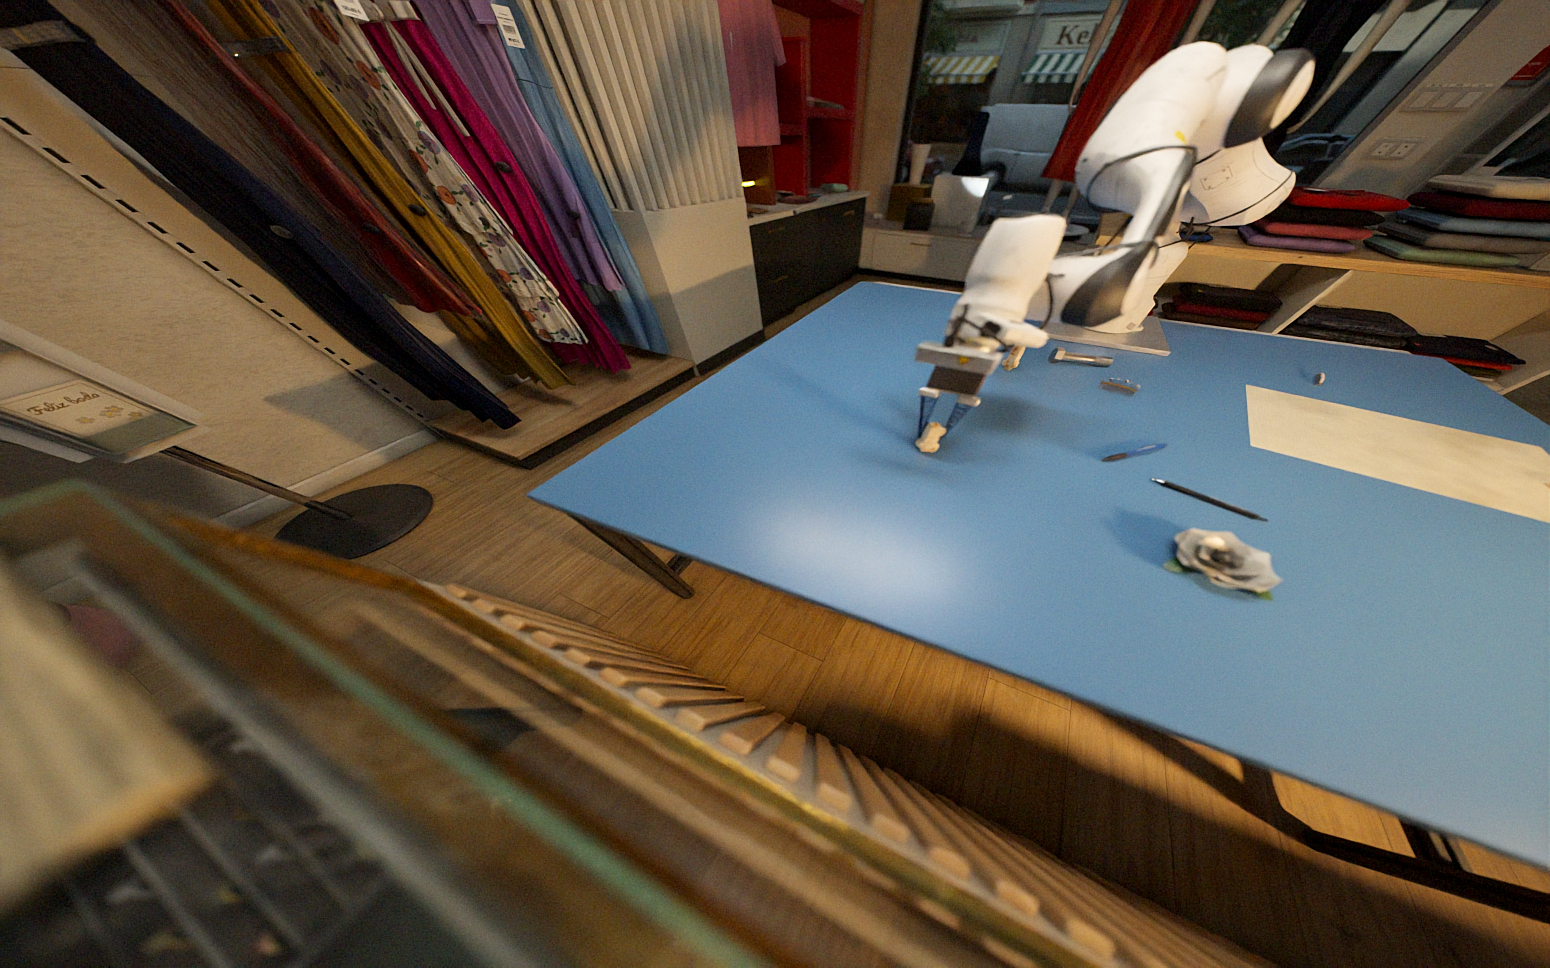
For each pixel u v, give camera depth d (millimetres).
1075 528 491
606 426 1643
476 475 1403
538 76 1001
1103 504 524
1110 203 493
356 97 852
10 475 869
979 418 676
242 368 1071
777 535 472
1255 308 1380
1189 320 1495
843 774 476
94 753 118
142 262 885
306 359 1163
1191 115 429
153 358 951
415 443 1492
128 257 869
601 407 1571
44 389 688
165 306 933
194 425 837
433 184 950
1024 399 727
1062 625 393
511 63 983
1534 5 1473
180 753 124
